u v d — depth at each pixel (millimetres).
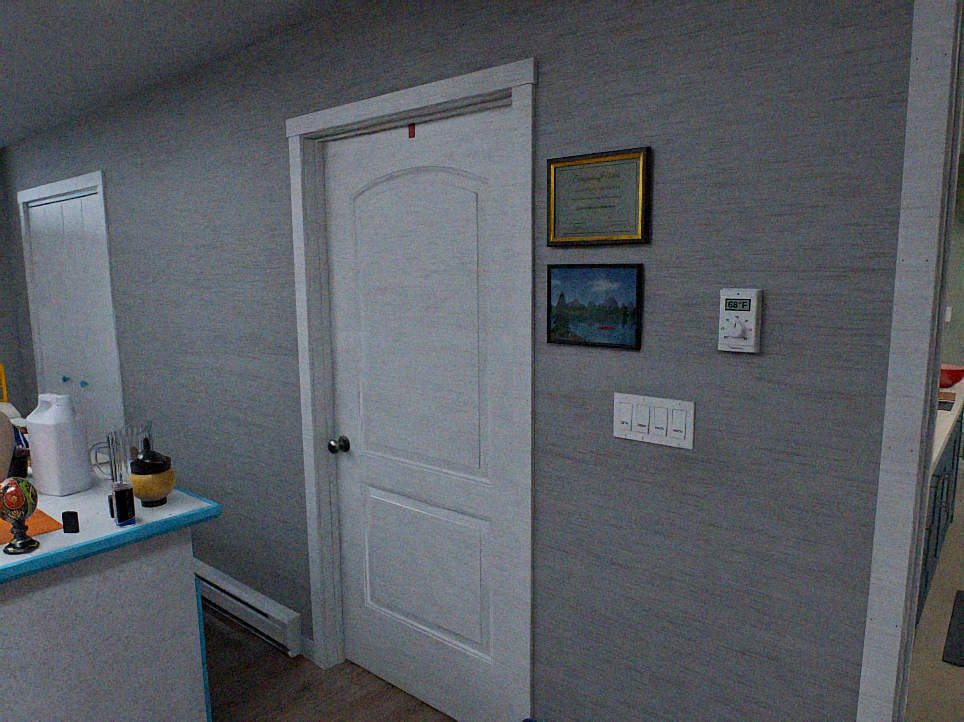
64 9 2083
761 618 1496
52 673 1632
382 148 2197
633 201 1562
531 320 1786
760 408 1444
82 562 1667
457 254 2047
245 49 2489
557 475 1809
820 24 1281
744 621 1522
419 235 2139
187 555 1886
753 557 1492
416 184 2121
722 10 1394
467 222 2007
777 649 1481
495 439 2036
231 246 2707
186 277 2974
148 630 1815
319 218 2400
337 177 2358
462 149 1983
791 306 1379
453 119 1992
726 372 1482
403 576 2390
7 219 4453
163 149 2974
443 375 2145
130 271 3332
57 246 3960
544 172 1721
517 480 1880
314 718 2330
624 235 1581
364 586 2541
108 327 3615
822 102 1296
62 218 3860
